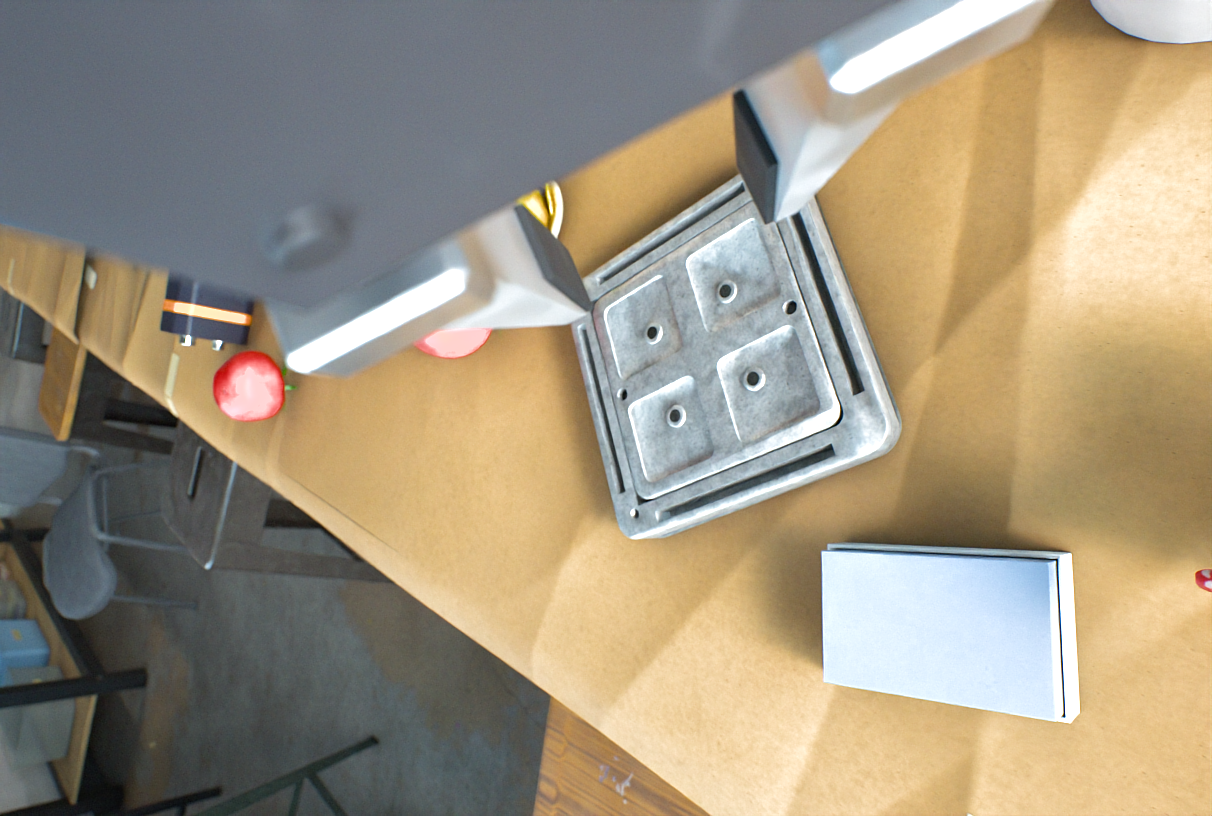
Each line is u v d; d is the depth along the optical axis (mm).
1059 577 273
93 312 1156
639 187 448
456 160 58
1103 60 295
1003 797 294
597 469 449
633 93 59
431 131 52
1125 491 277
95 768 3472
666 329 398
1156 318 276
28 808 3034
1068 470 290
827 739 342
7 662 3366
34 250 1454
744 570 379
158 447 2294
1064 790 281
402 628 2046
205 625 2869
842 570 316
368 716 2112
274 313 82
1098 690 277
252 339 775
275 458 717
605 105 59
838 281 340
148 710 3164
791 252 352
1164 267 276
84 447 2467
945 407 322
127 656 3381
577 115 59
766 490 350
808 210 349
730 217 377
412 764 1963
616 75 55
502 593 493
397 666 2045
